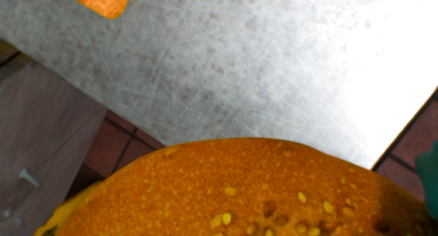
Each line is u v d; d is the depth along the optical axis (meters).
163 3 0.383
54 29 0.414
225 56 0.385
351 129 0.380
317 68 0.370
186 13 0.381
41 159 1.079
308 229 0.093
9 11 0.419
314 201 0.096
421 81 0.354
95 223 0.102
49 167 1.167
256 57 0.379
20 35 0.425
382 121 0.371
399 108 0.365
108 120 1.561
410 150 1.349
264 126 0.397
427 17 0.338
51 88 0.898
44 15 0.412
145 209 0.098
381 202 0.099
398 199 0.101
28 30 0.421
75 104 1.074
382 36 0.350
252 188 0.096
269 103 0.389
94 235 0.101
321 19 0.357
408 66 0.353
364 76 0.363
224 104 0.399
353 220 0.096
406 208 0.101
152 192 0.099
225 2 0.370
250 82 0.387
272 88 0.384
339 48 0.361
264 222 0.093
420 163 0.094
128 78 0.413
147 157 0.107
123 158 1.593
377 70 0.360
